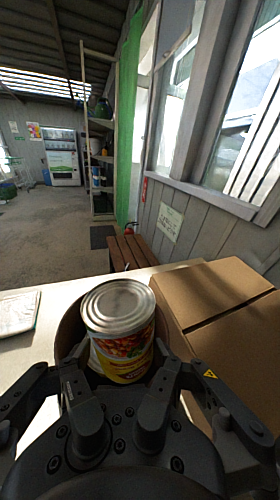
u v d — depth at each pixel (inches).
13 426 2.07
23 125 138.65
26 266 53.52
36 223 85.08
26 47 58.35
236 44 14.80
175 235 33.26
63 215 98.89
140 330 4.09
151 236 47.62
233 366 6.64
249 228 16.56
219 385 2.80
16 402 2.20
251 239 16.49
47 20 44.78
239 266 14.26
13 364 9.21
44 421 7.17
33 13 42.05
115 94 56.09
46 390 3.03
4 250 59.97
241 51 14.51
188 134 23.01
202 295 10.61
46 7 39.08
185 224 29.31
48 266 55.16
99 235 79.36
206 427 6.52
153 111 33.45
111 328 3.98
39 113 137.22
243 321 8.91
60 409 2.70
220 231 20.99
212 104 19.77
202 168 24.31
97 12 41.44
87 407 2.02
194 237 26.91
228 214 19.20
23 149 152.12
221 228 20.73
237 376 6.27
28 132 144.01
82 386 2.55
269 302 10.45
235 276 12.83
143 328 4.17
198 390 3.34
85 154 178.52
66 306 13.90
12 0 36.67
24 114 133.25
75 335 8.96
